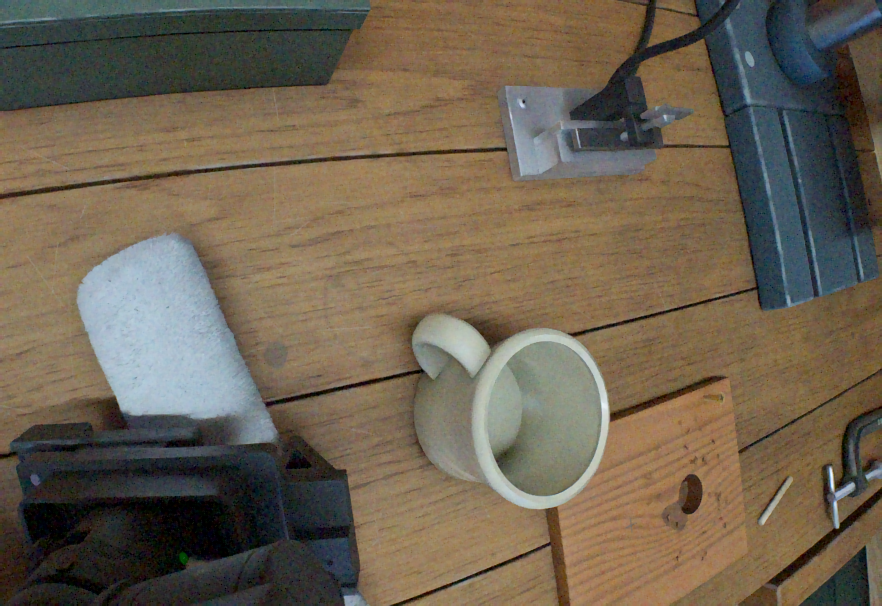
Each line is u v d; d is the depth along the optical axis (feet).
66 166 0.903
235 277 1.010
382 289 1.124
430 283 1.167
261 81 1.035
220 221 1.009
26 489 0.610
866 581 2.558
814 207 1.619
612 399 1.325
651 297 1.413
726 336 1.521
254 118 1.055
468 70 1.265
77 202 0.906
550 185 1.320
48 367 0.859
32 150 0.879
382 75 1.176
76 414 0.870
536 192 1.301
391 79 1.183
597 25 1.454
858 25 1.411
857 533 1.753
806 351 1.691
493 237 1.240
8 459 0.815
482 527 1.152
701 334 1.477
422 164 1.190
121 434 0.669
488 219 1.240
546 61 1.363
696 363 1.457
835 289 1.625
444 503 1.124
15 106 0.855
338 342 1.076
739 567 1.461
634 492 1.259
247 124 1.048
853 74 2.109
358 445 1.067
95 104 0.933
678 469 1.323
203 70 0.937
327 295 1.077
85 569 0.455
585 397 0.986
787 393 1.623
